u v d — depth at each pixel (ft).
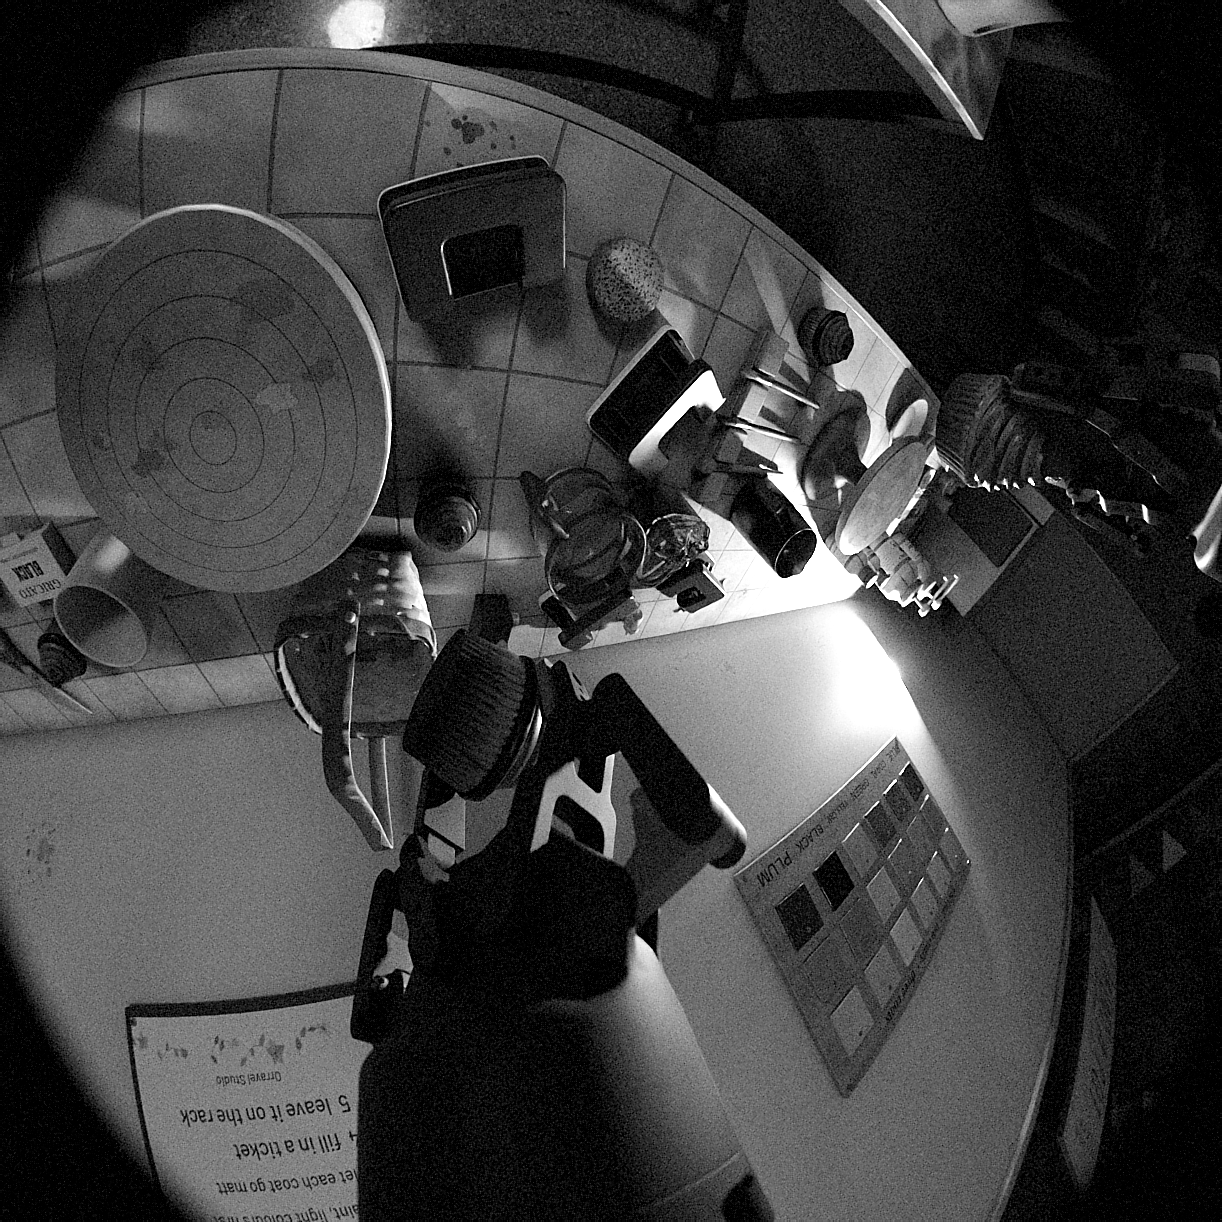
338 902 0.974
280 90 0.232
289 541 0.596
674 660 2.327
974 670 4.242
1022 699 4.562
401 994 0.263
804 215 3.209
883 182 2.985
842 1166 0.707
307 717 1.002
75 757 0.596
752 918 1.451
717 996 1.191
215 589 0.547
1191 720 3.799
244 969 0.667
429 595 1.375
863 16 0.417
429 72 0.355
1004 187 3.069
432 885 0.310
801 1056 1.058
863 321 1.297
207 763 0.987
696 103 1.726
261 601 0.990
